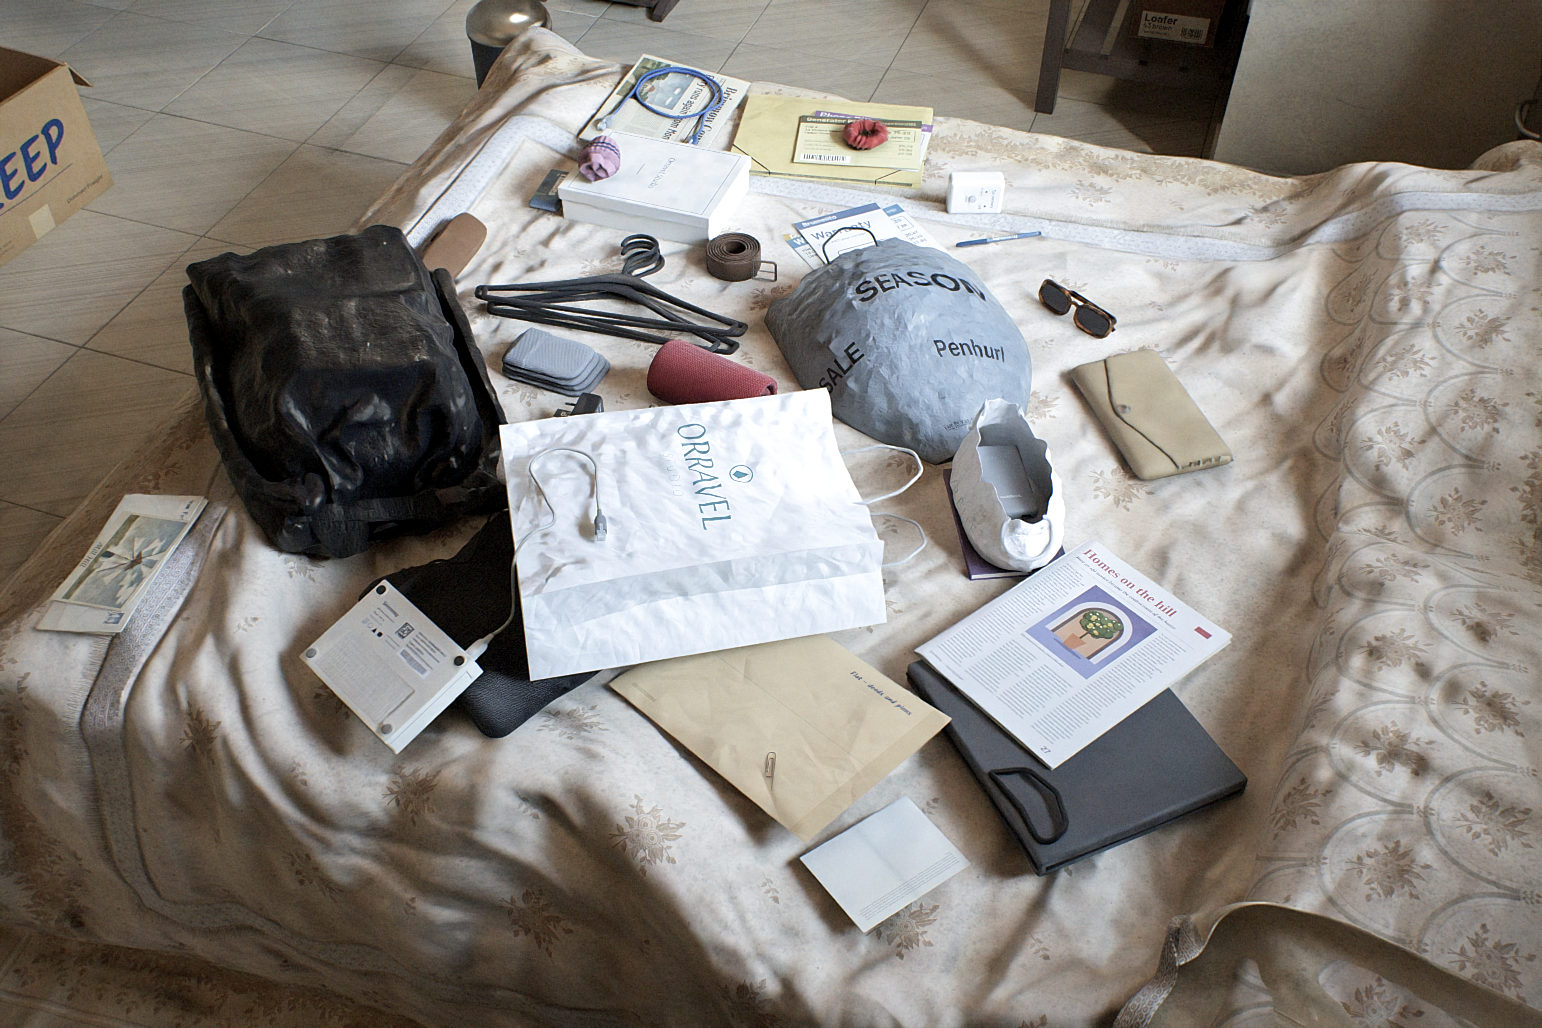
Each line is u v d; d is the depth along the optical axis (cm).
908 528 184.7
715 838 148.7
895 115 253.0
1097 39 340.0
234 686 161.4
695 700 162.8
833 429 197.8
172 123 347.0
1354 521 178.2
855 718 159.4
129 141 341.3
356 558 181.0
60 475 262.5
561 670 160.6
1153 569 179.7
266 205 322.9
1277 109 308.1
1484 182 212.7
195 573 173.1
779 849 151.1
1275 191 237.5
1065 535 183.8
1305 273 212.4
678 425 178.3
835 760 154.9
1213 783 151.8
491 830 151.2
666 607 162.9
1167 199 236.3
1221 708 164.6
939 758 160.0
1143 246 227.7
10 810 177.0
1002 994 137.8
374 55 370.3
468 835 151.8
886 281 198.8
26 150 303.3
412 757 157.7
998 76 363.0
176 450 193.9
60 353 286.7
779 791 152.1
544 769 151.0
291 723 160.4
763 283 221.1
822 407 185.8
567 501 164.5
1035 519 184.0
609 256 226.0
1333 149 310.0
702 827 149.1
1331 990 127.3
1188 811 150.8
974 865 150.6
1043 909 146.1
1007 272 223.0
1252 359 201.8
